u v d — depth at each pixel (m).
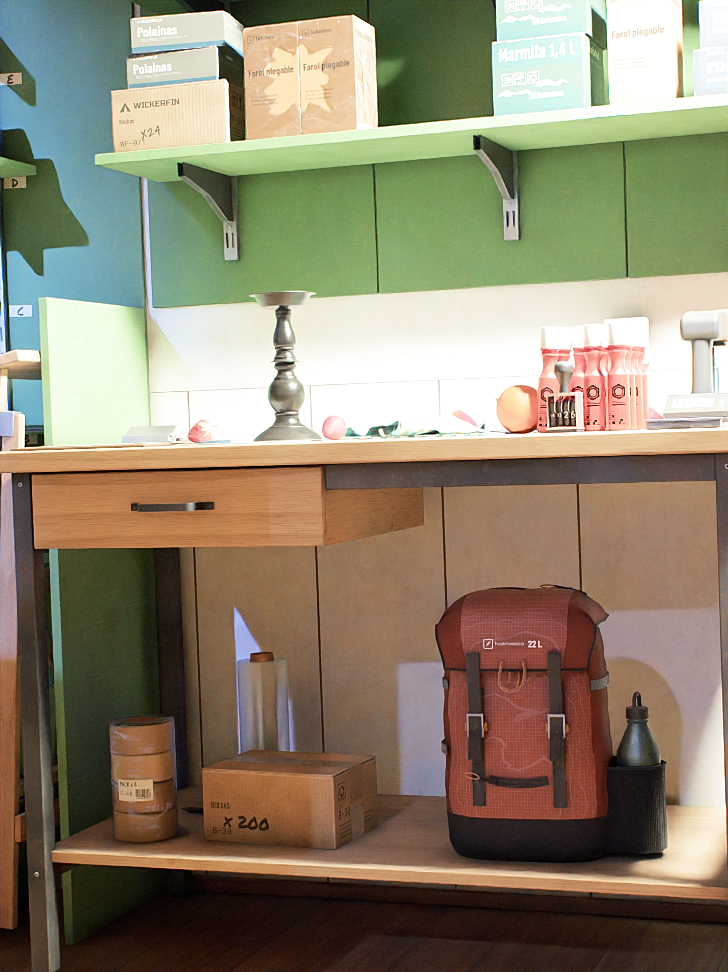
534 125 2.834
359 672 3.258
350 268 3.218
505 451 2.526
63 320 3.063
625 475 2.505
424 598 3.209
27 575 2.831
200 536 2.724
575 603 2.646
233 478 2.701
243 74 3.272
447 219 3.153
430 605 3.206
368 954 2.936
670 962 2.837
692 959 2.849
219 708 3.356
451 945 2.970
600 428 2.569
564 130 2.894
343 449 2.609
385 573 3.232
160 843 2.889
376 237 3.203
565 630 2.624
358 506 2.800
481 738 2.670
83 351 3.128
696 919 3.057
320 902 3.267
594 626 2.623
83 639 3.104
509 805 2.660
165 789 2.909
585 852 2.655
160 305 3.350
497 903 3.176
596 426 2.568
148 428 3.085
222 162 3.104
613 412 2.552
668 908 3.072
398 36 3.168
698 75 2.744
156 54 3.060
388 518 2.938
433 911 3.180
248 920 3.165
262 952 2.969
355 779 2.870
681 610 3.053
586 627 2.624
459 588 3.186
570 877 2.582
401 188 3.179
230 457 2.670
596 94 2.880
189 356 3.344
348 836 2.843
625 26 2.784
